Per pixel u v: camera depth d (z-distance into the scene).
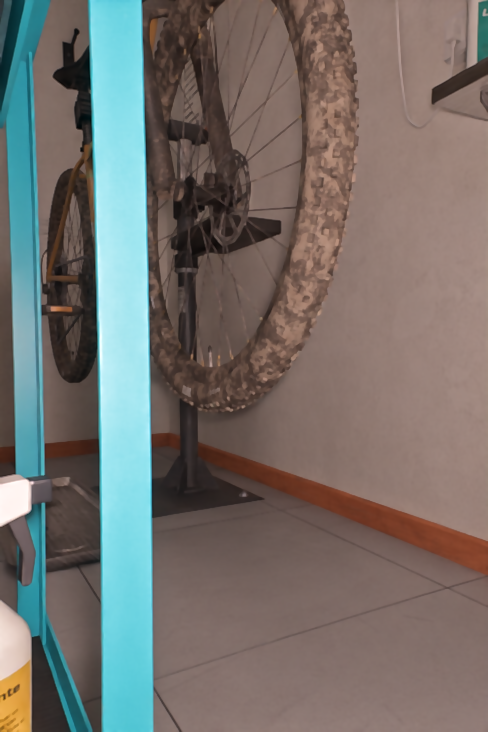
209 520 1.528
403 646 0.874
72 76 1.721
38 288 0.639
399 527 1.361
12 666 0.340
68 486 1.929
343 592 1.066
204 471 1.836
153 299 1.148
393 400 1.383
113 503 0.299
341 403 1.565
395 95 1.358
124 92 0.298
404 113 1.333
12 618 0.349
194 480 1.831
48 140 2.477
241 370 0.777
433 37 1.254
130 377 0.302
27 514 0.661
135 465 0.304
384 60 1.390
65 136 2.512
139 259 0.303
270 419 1.911
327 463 1.630
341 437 1.569
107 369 0.296
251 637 0.903
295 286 0.657
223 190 0.920
